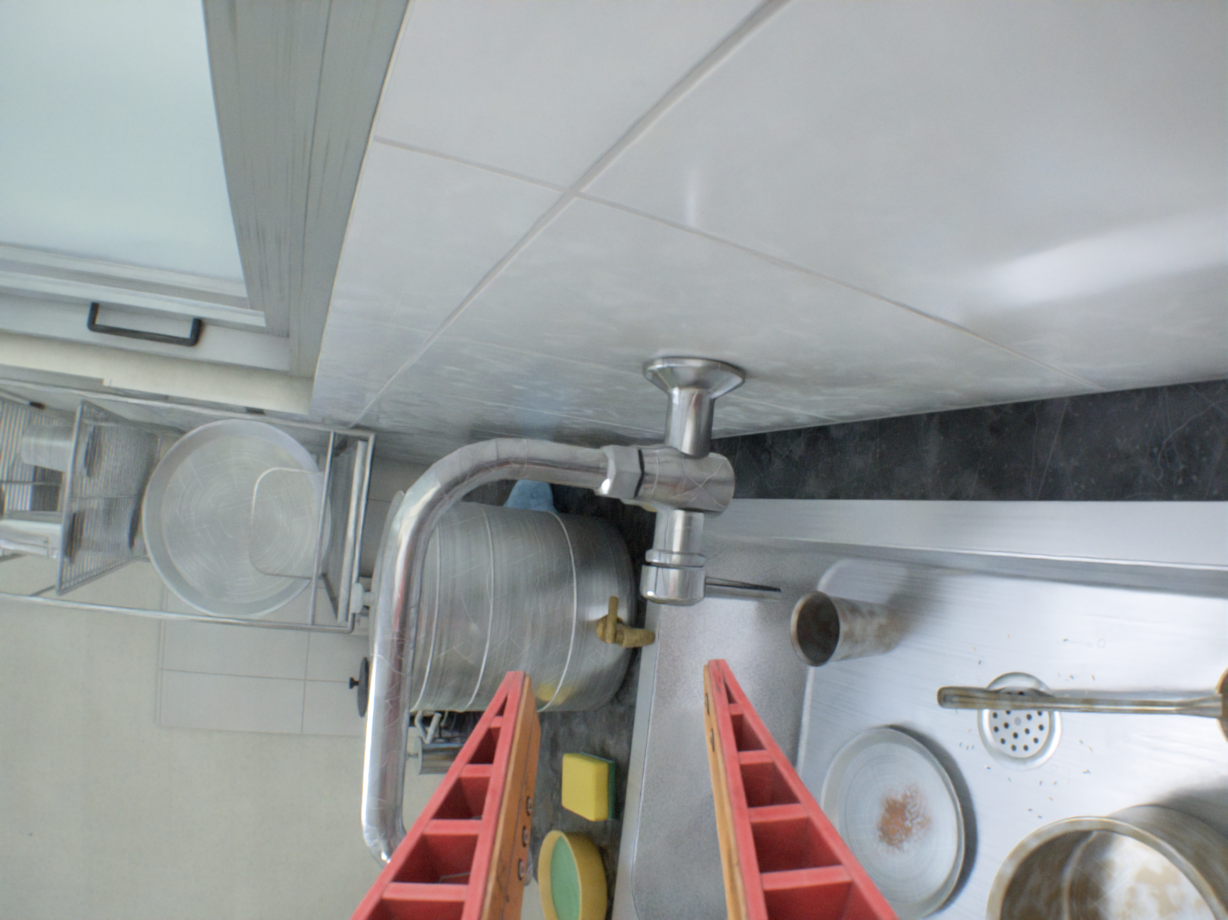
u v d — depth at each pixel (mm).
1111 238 172
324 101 227
